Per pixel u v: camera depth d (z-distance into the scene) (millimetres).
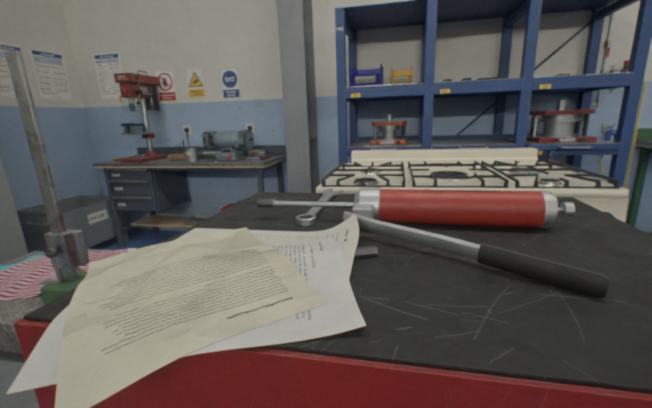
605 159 2590
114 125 3411
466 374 233
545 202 478
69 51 3261
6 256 2386
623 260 389
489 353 246
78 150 3374
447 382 234
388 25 2605
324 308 310
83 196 3345
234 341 269
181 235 526
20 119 2857
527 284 343
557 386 220
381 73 2365
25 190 2907
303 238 493
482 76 2618
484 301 314
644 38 1875
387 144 2416
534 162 1431
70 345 279
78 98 3362
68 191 3282
